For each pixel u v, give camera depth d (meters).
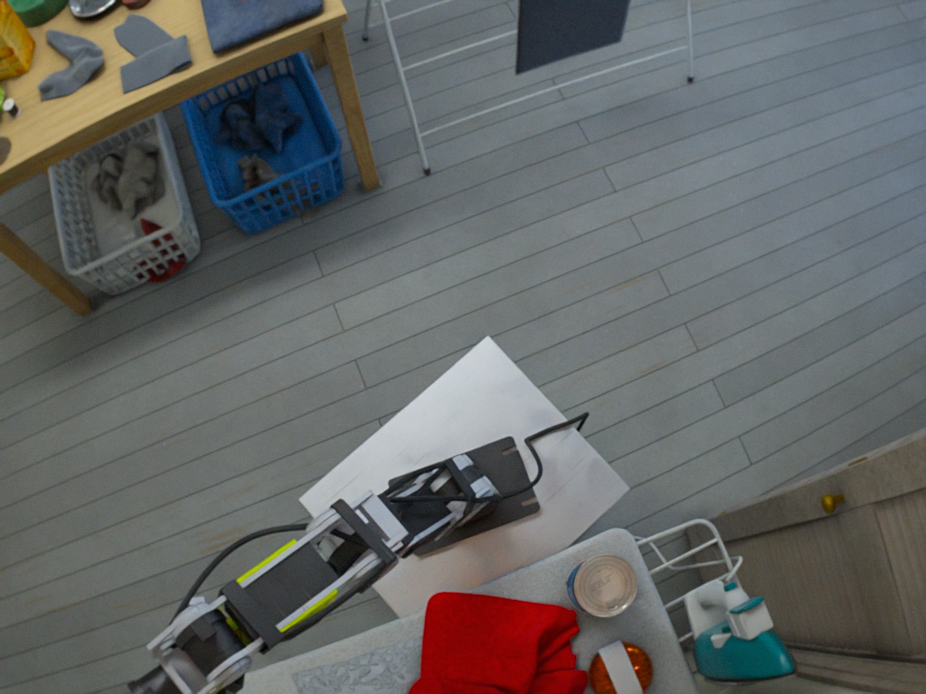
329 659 1.166
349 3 2.551
